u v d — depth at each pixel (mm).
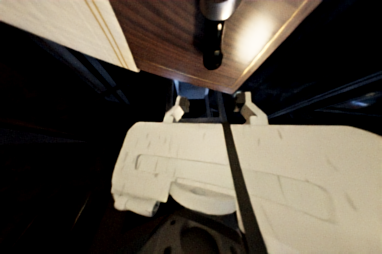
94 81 1070
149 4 149
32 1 162
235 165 60
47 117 841
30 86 965
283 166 60
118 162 90
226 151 70
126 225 1964
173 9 152
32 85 974
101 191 1774
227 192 61
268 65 1009
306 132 64
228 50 202
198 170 72
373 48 1087
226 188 62
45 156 1053
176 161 79
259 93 1417
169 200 2292
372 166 55
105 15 160
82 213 1531
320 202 55
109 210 1988
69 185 1277
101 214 1914
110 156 1843
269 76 1142
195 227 83
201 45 189
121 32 173
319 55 1024
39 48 854
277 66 1038
